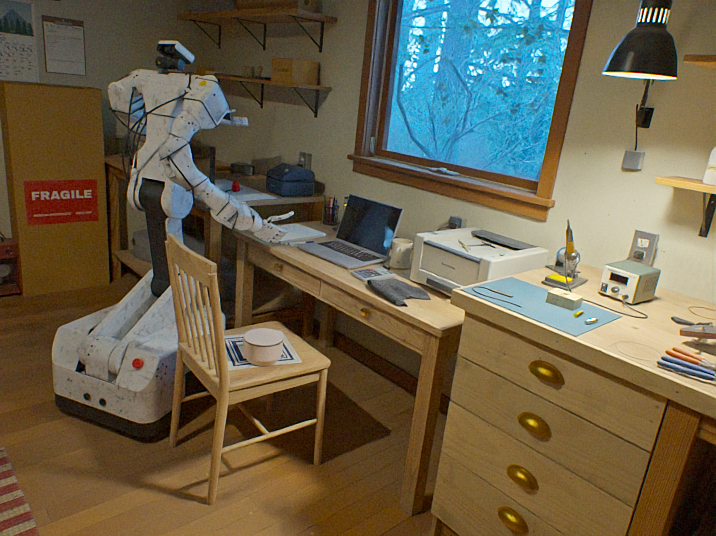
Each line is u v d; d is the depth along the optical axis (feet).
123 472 6.703
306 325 10.703
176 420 7.125
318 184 10.332
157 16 12.063
